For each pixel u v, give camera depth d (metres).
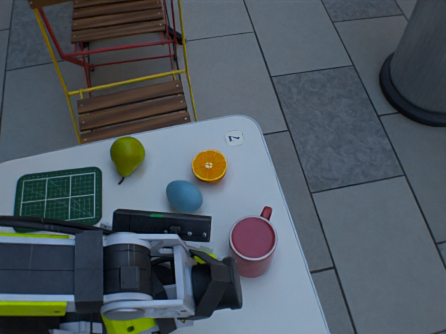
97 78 2.015
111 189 0.892
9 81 2.008
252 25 2.200
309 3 2.294
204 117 1.905
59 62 2.067
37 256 0.421
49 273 0.417
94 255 0.433
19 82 2.004
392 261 1.585
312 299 0.783
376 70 2.057
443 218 1.673
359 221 1.665
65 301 0.407
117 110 1.336
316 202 1.704
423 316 1.483
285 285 0.796
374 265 1.578
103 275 0.436
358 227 1.653
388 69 1.995
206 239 0.555
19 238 0.421
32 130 1.865
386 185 1.745
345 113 1.924
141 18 1.545
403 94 1.891
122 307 0.421
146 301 0.429
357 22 2.225
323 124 1.892
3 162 0.922
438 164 1.797
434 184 1.749
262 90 1.984
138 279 0.425
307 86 1.999
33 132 1.860
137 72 2.034
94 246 0.436
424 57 1.685
